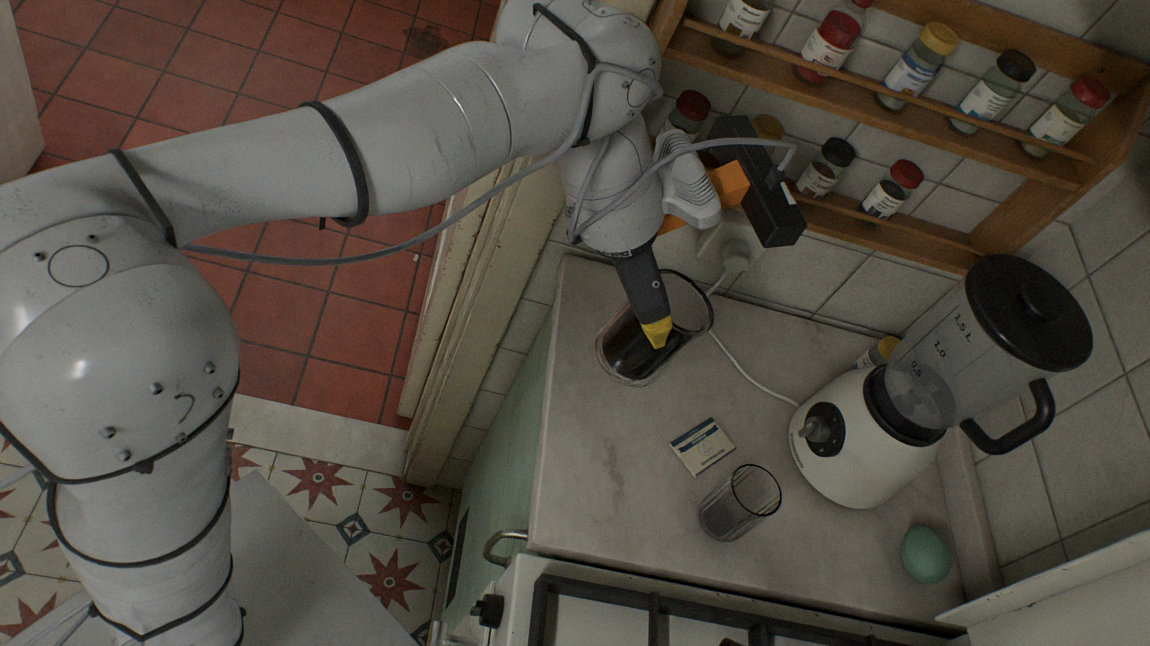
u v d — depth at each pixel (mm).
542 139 478
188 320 322
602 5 496
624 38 477
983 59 941
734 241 1154
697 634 980
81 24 2362
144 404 321
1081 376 1050
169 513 421
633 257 679
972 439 952
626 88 486
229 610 626
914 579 1105
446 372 1544
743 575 1028
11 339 303
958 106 944
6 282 306
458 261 1520
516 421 1386
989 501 1145
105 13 2412
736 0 851
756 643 973
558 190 1135
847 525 1118
